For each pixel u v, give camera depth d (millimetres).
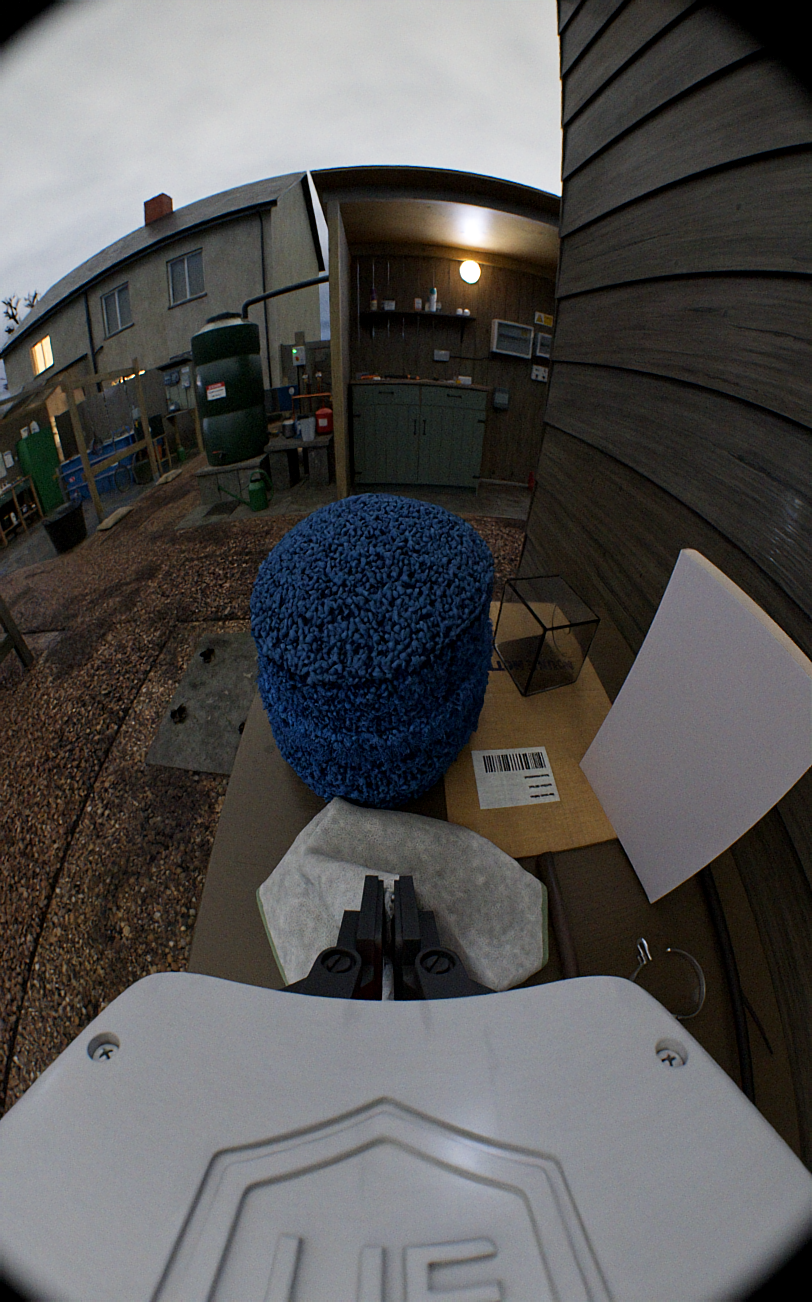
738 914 151
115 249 4727
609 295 316
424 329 2466
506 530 2443
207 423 2614
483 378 2718
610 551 446
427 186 1199
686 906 173
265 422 2935
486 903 192
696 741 149
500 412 2910
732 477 201
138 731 1165
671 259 176
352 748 201
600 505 463
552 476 620
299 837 220
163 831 903
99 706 1235
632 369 317
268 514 2673
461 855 208
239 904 201
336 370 2022
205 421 2613
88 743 1094
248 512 2746
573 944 167
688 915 167
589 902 195
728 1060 79
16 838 742
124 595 1895
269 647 189
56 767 993
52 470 4702
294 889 195
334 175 1087
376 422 2577
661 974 145
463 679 232
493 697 329
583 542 534
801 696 79
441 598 191
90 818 882
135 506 3415
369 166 1038
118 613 1750
